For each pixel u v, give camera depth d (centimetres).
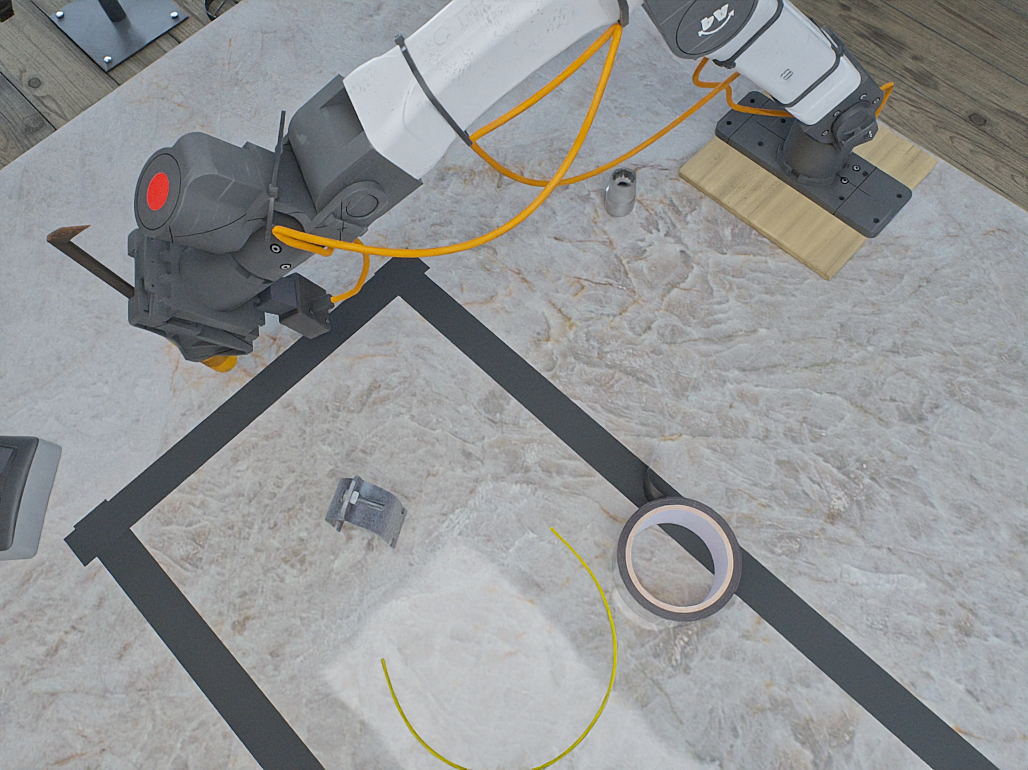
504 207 80.6
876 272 75.9
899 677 61.7
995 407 70.1
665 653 63.1
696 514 62.4
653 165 81.9
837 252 75.8
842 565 65.3
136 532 68.7
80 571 67.6
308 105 50.8
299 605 65.7
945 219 77.9
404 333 75.4
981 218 77.8
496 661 63.4
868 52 190.4
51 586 67.2
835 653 62.6
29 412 73.7
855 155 78.9
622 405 71.6
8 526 65.7
